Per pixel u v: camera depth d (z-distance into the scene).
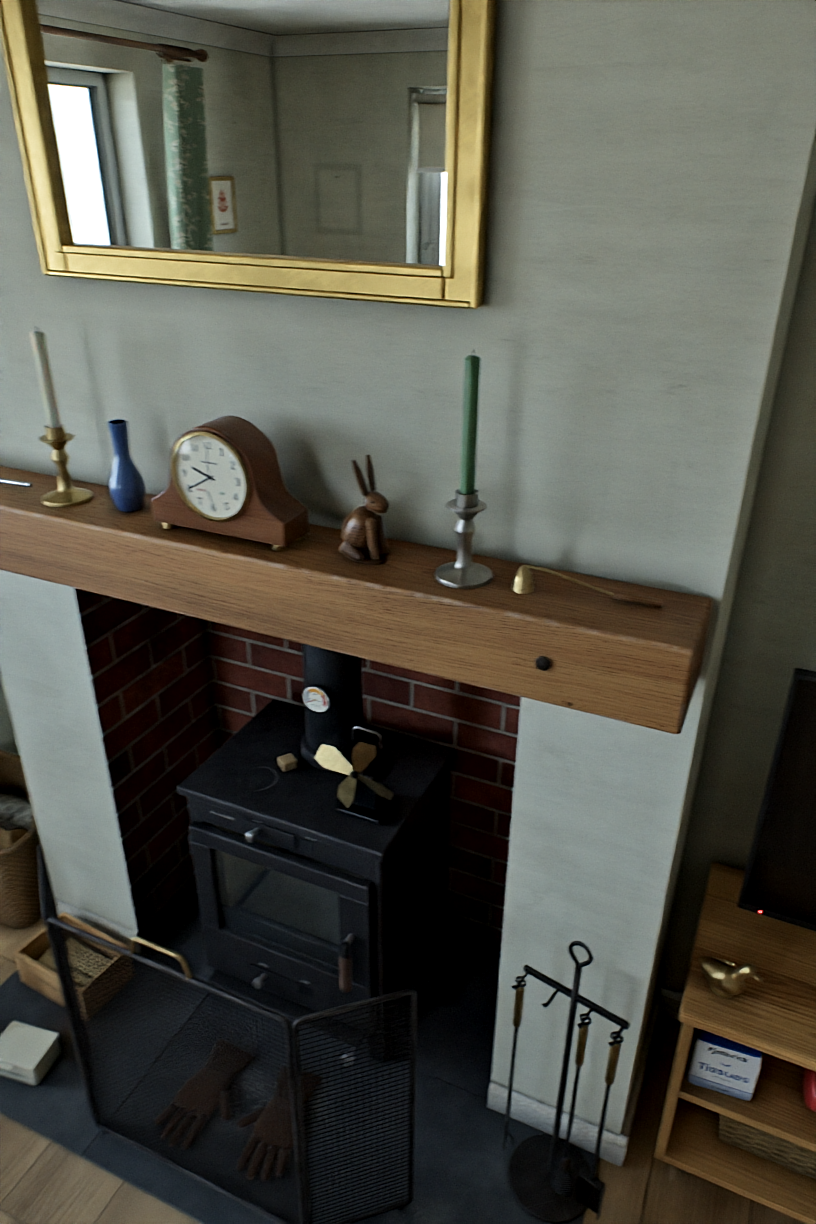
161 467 1.546
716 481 1.155
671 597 1.219
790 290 1.211
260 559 1.324
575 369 1.171
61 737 2.012
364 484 1.267
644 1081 1.958
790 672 1.639
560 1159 1.660
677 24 0.970
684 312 1.086
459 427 1.276
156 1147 1.776
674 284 1.078
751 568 1.588
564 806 1.487
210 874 1.901
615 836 1.469
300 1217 1.642
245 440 1.311
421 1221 1.694
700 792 1.828
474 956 2.251
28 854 2.252
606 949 1.583
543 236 1.118
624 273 1.096
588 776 1.440
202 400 1.448
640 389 1.147
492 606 1.190
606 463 1.207
